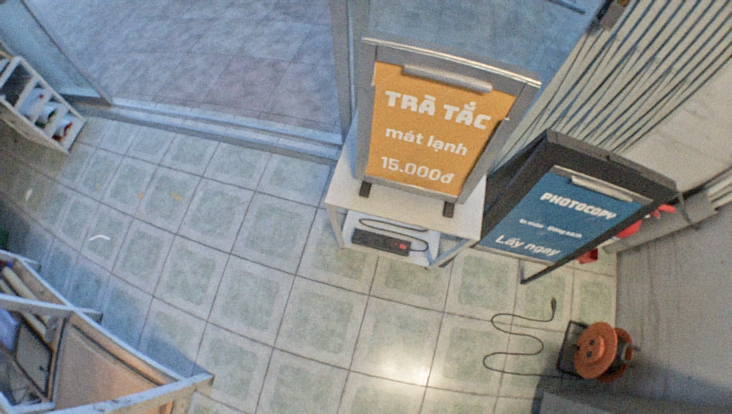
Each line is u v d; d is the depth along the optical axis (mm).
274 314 1034
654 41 378
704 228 651
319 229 1170
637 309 908
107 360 707
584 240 700
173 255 1100
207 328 995
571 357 972
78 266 1040
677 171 659
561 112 664
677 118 504
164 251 1104
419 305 1065
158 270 1070
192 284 1059
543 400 842
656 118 534
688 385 505
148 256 1091
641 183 465
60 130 1240
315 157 1291
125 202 1184
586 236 681
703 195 615
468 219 652
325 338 1008
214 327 999
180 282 1058
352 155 707
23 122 955
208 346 968
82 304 972
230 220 1171
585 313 1044
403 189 644
